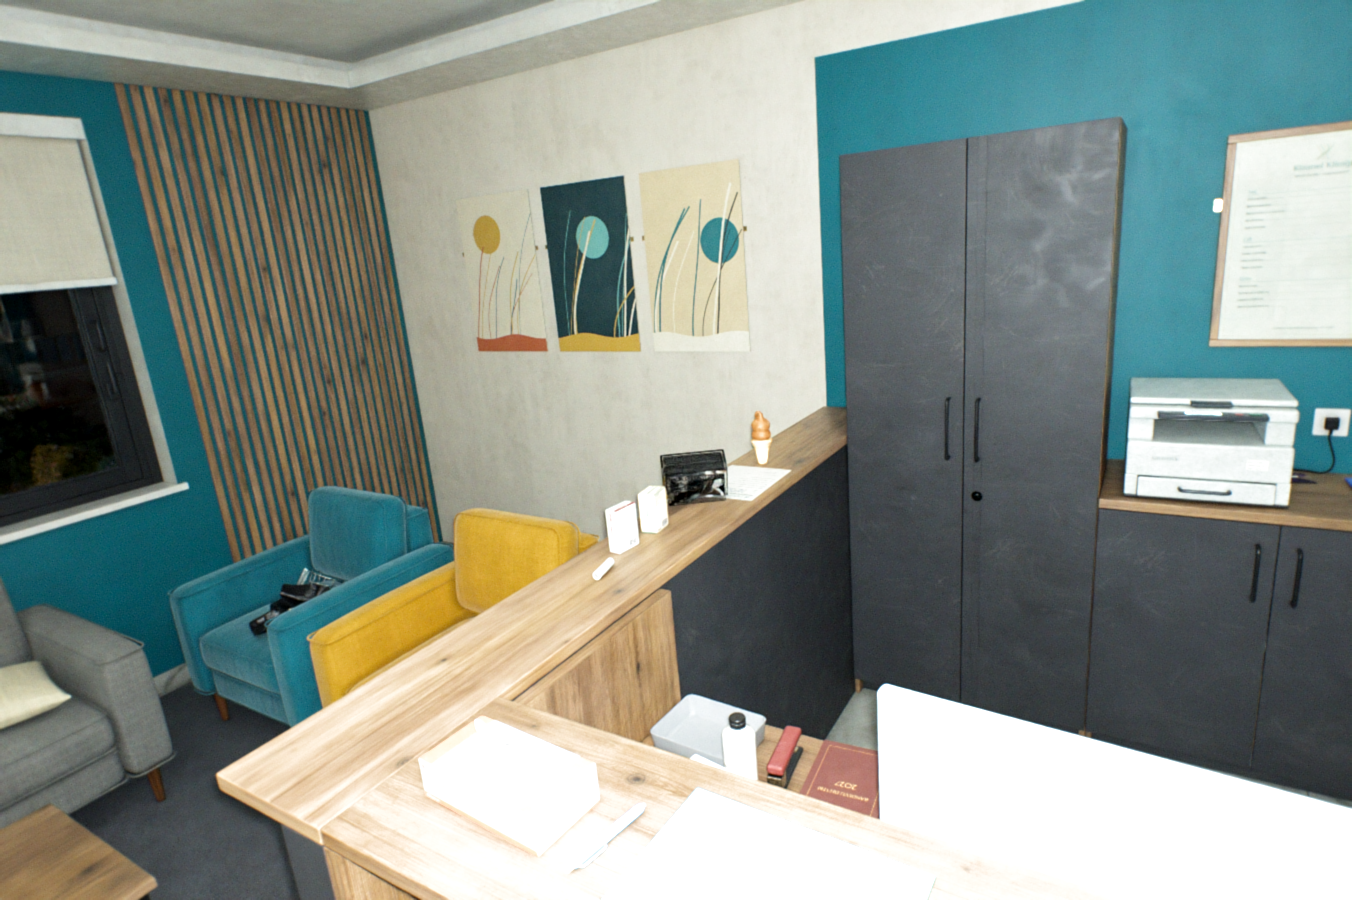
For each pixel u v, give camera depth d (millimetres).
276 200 3790
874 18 2764
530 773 1029
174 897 2300
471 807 1014
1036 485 2452
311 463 4039
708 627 1947
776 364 3322
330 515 3248
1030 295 2318
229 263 3610
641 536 1969
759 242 3216
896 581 2792
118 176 3212
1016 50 2564
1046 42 2515
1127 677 2462
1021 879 860
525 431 4212
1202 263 2454
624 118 3392
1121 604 2414
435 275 4257
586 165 3558
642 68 3285
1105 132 2115
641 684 1639
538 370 4045
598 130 3477
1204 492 2215
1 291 2946
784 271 3192
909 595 2780
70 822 2016
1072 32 2472
